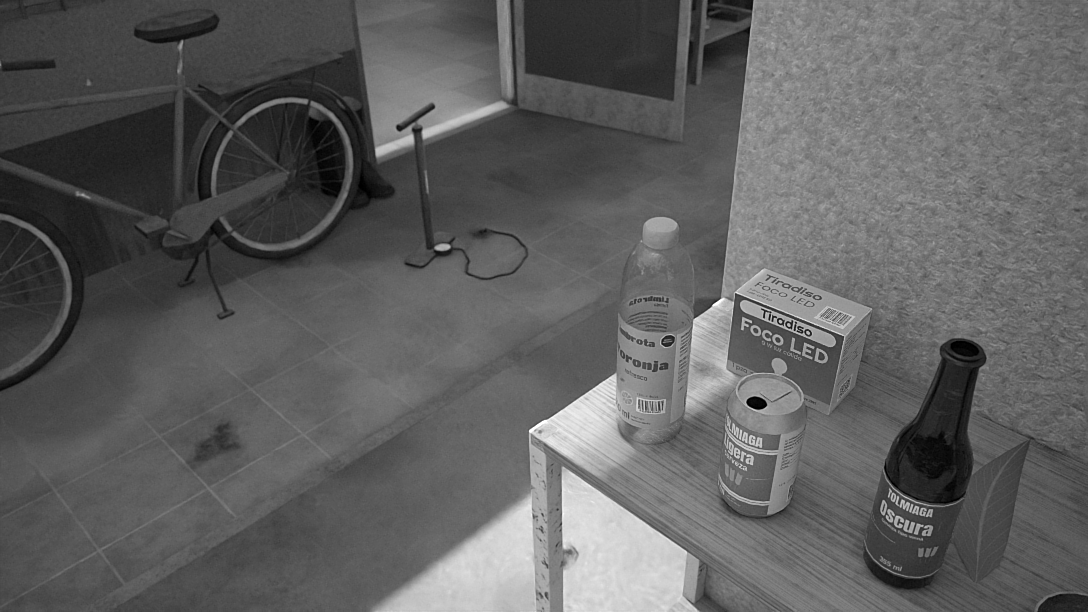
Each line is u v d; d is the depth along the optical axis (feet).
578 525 7.528
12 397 9.094
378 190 12.492
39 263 10.518
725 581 4.327
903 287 2.945
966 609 2.310
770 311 2.905
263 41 11.436
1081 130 2.363
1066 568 2.411
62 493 7.963
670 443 2.846
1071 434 2.738
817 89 2.869
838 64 2.781
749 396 2.431
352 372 9.317
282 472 8.123
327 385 9.147
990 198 2.613
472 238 11.576
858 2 2.652
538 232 11.681
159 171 11.124
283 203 12.515
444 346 9.659
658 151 13.682
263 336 9.883
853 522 2.560
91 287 10.797
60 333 9.384
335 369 9.365
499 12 14.646
